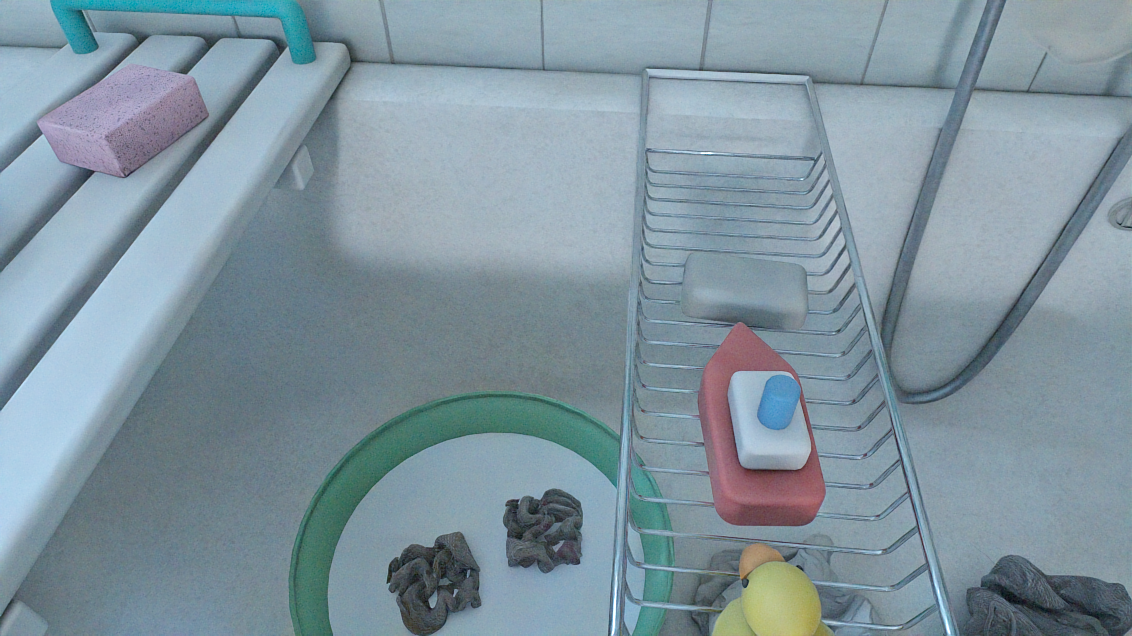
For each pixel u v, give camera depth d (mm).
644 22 670
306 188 744
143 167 551
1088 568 765
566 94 674
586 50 695
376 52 718
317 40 716
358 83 689
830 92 673
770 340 823
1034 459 848
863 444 867
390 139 702
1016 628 656
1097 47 643
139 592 746
